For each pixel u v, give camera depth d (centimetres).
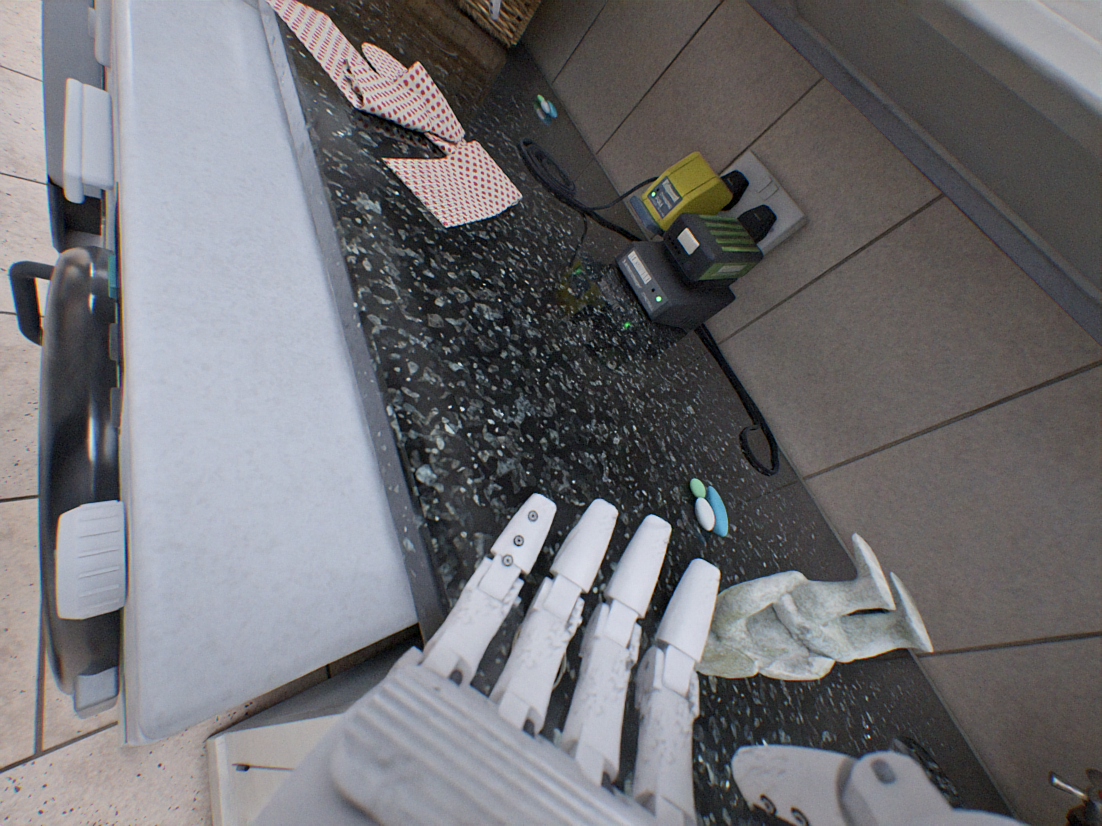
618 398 36.0
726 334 68.0
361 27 41.0
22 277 46.2
